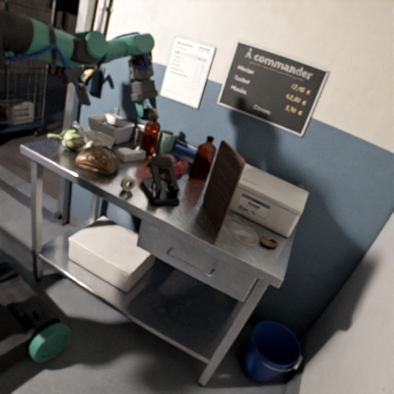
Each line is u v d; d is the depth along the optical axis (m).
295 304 1.592
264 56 1.220
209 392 1.301
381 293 0.996
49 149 1.201
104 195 1.055
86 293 1.617
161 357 1.404
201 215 1.091
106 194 1.049
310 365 1.303
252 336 1.391
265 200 1.113
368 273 1.198
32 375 1.127
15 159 2.675
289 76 1.210
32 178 1.260
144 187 1.130
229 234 1.031
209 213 1.109
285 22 1.143
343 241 1.366
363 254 1.346
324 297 1.506
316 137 1.261
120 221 1.892
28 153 1.156
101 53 0.751
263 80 1.259
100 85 1.597
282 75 1.220
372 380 0.783
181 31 1.326
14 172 2.472
